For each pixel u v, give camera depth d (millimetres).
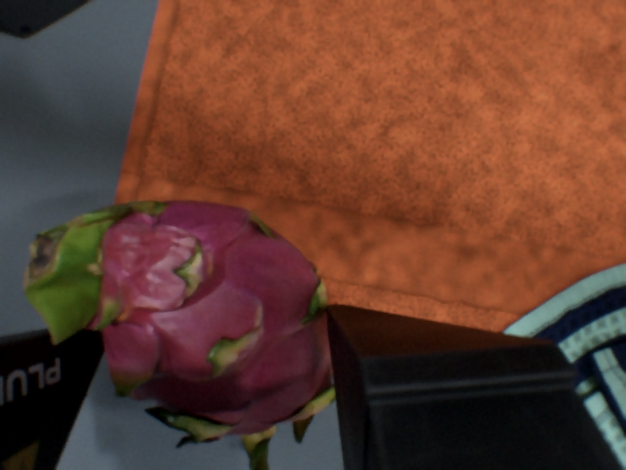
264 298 127
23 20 224
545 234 205
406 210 210
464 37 216
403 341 66
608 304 196
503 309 203
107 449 213
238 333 123
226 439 210
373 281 208
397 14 219
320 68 219
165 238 114
